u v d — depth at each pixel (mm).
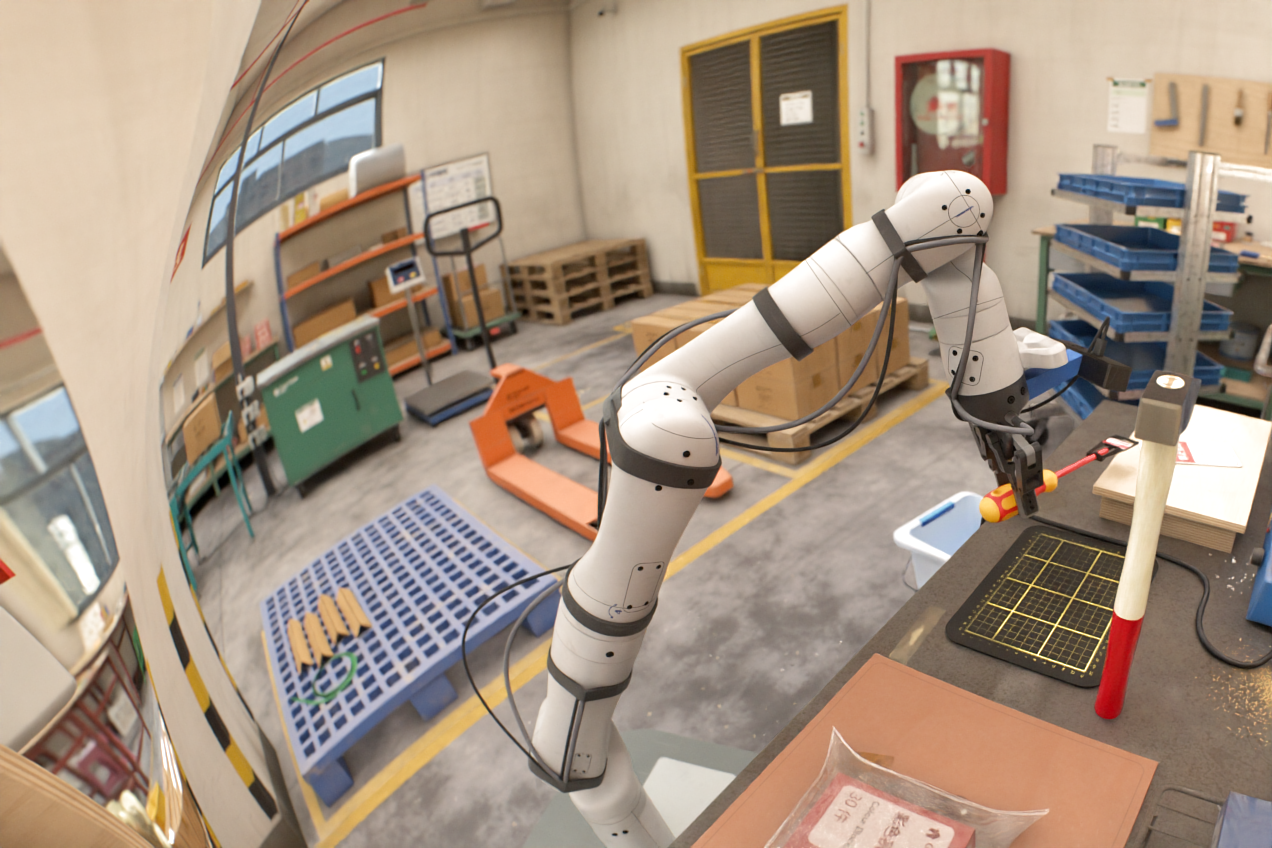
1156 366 2125
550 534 2000
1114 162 2097
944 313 556
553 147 4788
